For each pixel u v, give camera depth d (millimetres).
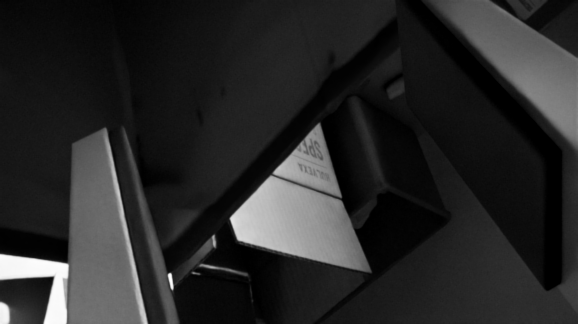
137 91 459
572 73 74
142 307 67
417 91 96
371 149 884
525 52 79
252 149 388
